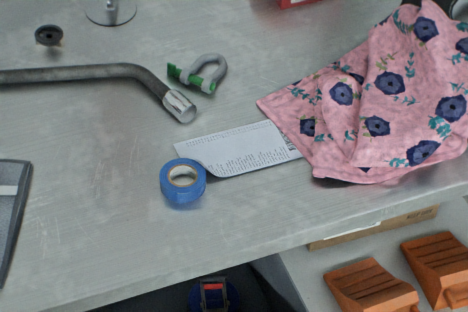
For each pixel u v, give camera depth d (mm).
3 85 1242
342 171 1168
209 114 1231
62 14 1332
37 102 1227
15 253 1082
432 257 1897
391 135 1161
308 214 1140
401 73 1227
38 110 1218
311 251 1943
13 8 1334
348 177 1167
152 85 1231
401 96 1204
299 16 1357
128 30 1319
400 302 1770
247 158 1186
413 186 1175
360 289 1825
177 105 1201
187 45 1308
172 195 1131
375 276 1869
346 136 1170
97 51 1291
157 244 1100
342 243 1962
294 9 1366
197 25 1334
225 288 1807
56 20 1324
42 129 1199
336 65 1292
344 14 1365
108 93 1244
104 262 1081
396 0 1391
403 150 1155
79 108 1224
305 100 1249
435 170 1193
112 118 1217
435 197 1183
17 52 1281
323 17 1359
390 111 1186
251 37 1325
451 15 1264
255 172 1175
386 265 1934
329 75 1218
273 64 1294
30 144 1183
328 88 1199
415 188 1174
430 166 1197
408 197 1164
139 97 1242
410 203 1170
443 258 1879
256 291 1874
